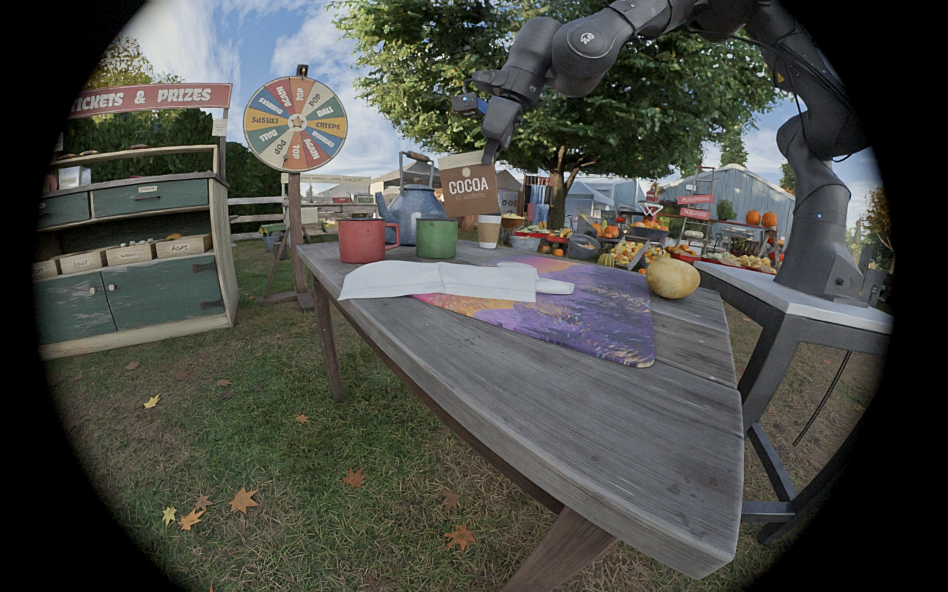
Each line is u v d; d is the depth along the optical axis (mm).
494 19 3912
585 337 188
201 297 1020
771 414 584
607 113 4338
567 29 261
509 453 104
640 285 362
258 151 1253
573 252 4105
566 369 151
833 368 703
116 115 2710
